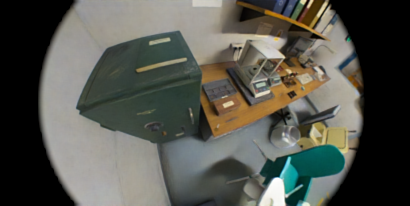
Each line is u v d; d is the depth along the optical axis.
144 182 0.561
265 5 0.363
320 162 0.405
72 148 0.195
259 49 0.505
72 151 0.191
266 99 0.690
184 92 0.362
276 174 0.518
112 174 0.335
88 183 0.198
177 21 0.511
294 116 0.998
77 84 0.273
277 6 0.321
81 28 0.270
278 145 1.155
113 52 0.414
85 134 0.273
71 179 0.145
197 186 0.939
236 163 1.096
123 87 0.282
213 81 0.765
